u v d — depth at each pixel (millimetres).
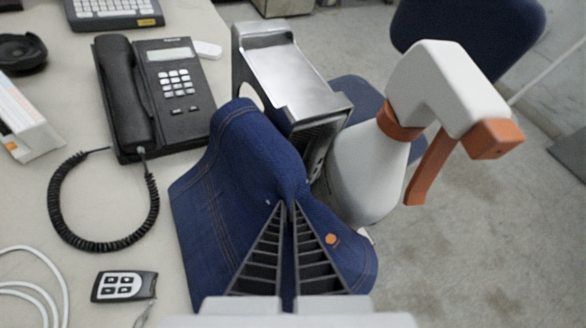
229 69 504
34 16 483
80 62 446
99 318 269
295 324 74
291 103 227
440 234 1258
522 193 1501
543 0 1652
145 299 280
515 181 1542
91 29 483
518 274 1220
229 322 74
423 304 1068
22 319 257
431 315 1051
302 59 284
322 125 246
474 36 724
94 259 296
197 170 300
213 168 278
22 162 334
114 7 492
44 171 338
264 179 209
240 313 89
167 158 380
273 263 130
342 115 251
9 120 317
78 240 299
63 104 396
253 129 219
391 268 1125
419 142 902
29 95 393
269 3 1846
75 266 289
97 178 346
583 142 1581
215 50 508
